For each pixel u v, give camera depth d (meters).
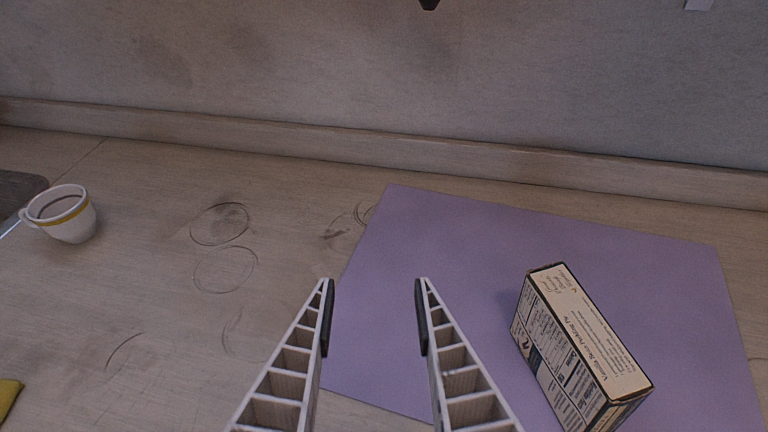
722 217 0.487
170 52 0.527
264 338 0.391
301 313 0.146
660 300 0.407
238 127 0.573
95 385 0.361
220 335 0.394
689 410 0.332
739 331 0.383
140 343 0.390
